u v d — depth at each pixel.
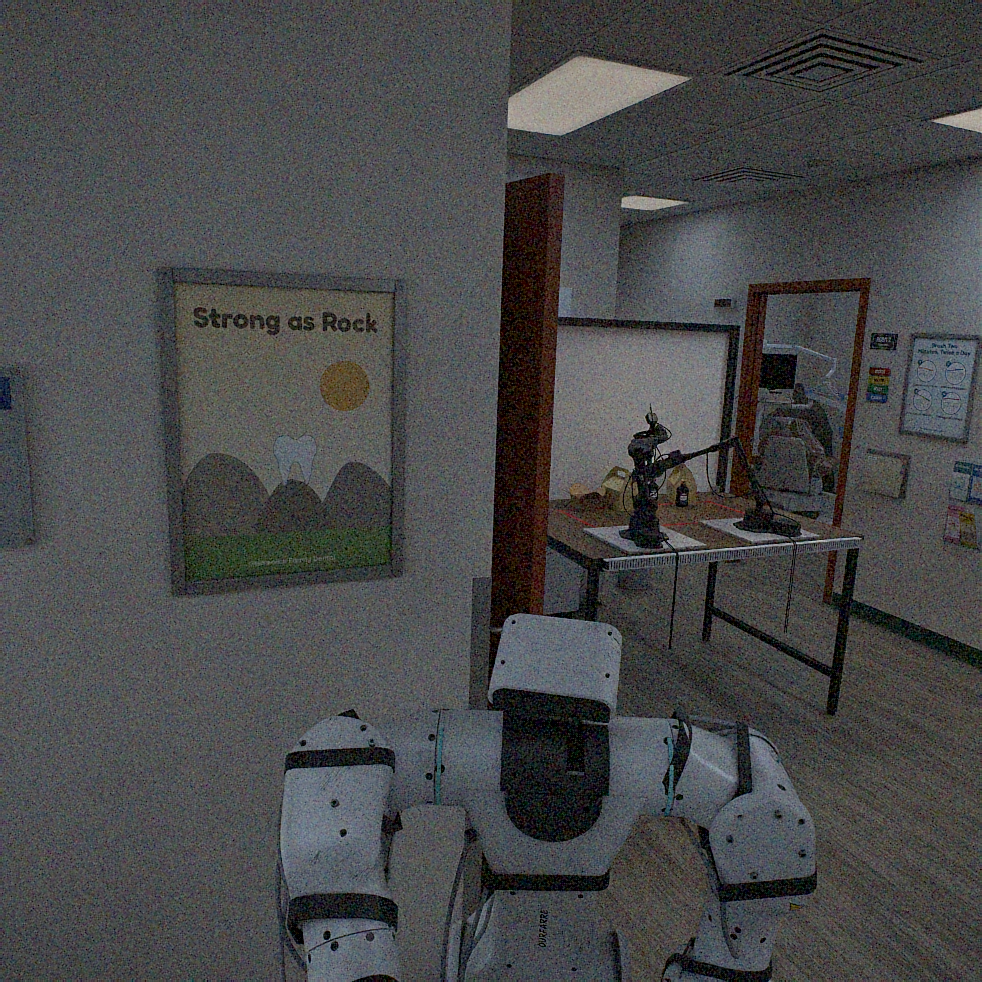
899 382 4.830
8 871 1.489
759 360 6.088
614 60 3.004
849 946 2.325
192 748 1.585
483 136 1.574
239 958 1.719
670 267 6.903
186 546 1.499
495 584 2.142
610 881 2.583
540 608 2.033
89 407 1.390
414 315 1.591
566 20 2.665
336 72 1.442
